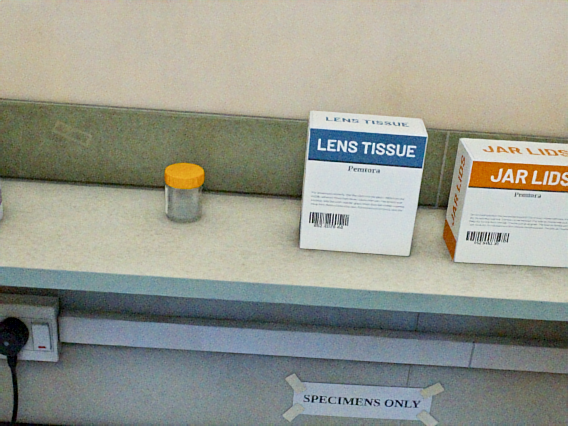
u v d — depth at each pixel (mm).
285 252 895
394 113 976
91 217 936
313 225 892
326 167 862
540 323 1096
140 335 1086
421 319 1095
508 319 1094
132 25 932
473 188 863
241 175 1005
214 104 972
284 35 936
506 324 1097
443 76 955
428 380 1138
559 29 930
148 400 1157
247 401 1157
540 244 894
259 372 1135
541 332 1102
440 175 1003
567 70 951
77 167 1002
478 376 1135
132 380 1142
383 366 1129
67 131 982
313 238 899
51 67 954
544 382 1138
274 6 922
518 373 1132
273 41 939
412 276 868
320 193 875
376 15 925
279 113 977
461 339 1094
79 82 962
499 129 983
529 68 950
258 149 990
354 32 934
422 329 1102
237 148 990
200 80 960
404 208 880
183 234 916
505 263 904
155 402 1159
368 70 953
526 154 870
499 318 1093
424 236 952
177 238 906
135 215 948
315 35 936
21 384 1147
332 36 936
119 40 940
